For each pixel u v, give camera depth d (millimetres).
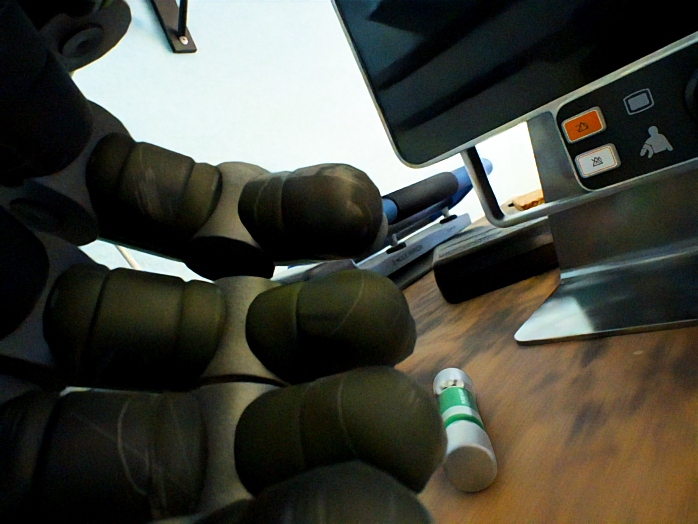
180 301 61
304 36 598
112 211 64
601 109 150
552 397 147
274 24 568
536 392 154
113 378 59
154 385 60
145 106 434
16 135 54
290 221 65
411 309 338
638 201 214
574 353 169
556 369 163
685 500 91
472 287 295
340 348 58
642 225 216
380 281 61
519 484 115
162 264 410
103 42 73
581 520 97
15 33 51
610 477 105
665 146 143
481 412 156
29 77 53
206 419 51
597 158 155
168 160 67
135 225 65
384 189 633
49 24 61
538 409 143
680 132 140
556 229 241
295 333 60
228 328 63
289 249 68
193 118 464
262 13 559
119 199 63
